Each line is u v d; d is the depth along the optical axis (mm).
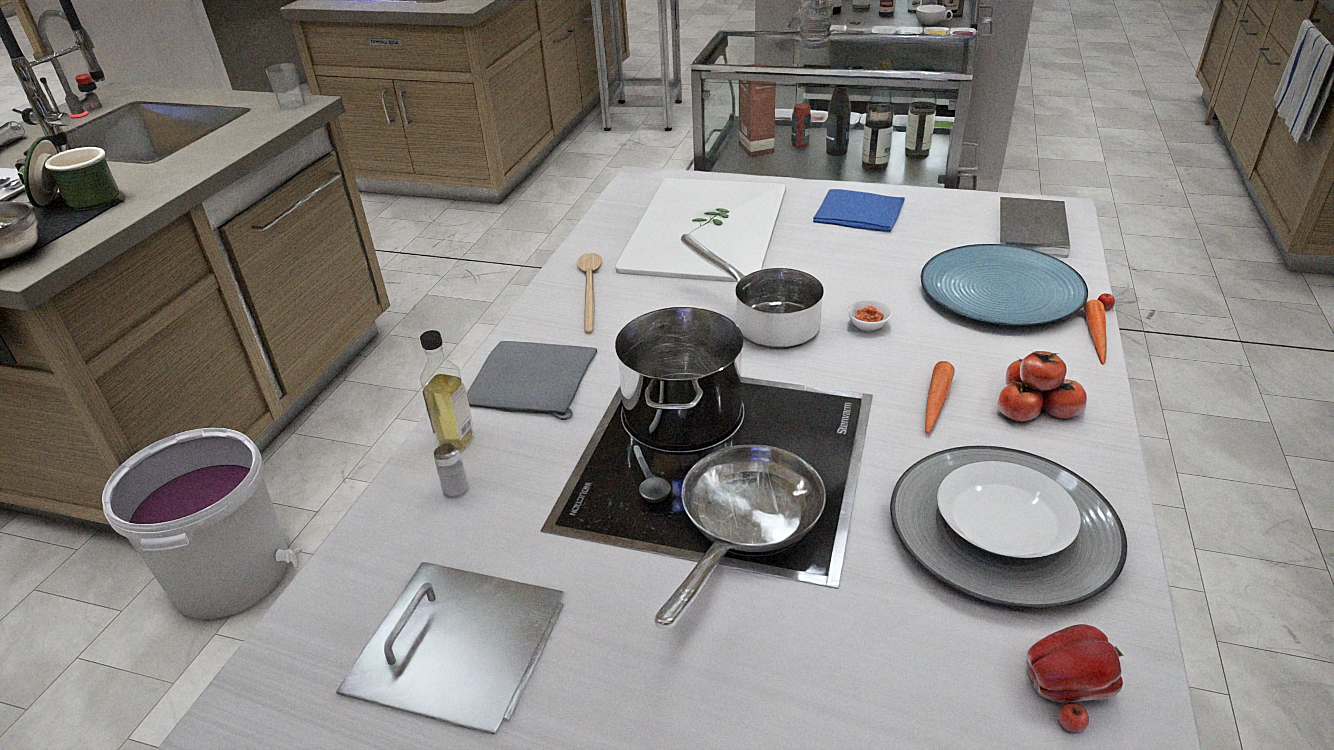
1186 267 3481
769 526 1237
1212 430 2717
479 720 1022
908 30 3271
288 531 2587
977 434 1380
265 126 2734
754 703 1027
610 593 1168
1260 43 3930
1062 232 1825
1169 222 3779
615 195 2153
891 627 1101
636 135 4915
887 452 1358
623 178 2230
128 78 5079
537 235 4011
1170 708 995
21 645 2310
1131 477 1287
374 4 3910
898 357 1554
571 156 4726
